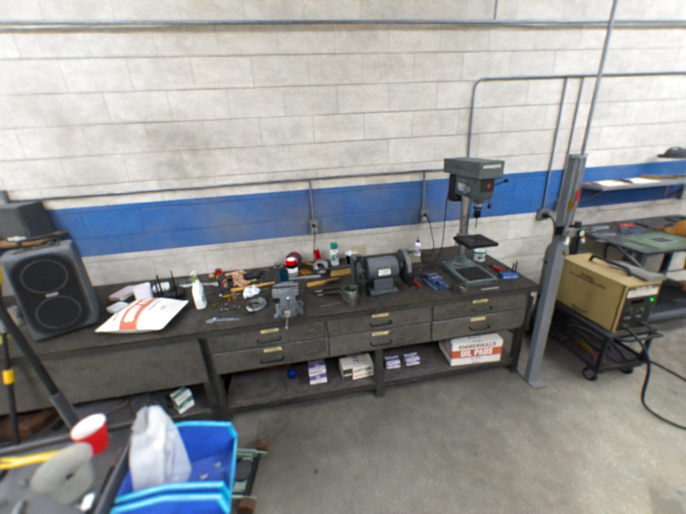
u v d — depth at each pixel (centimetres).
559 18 232.9
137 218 231.8
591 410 203.3
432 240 280.8
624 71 255.9
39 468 85.7
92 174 216.7
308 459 182.2
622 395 213.2
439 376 227.9
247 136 224.9
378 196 257.6
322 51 214.2
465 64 233.0
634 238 256.3
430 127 245.0
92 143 210.2
